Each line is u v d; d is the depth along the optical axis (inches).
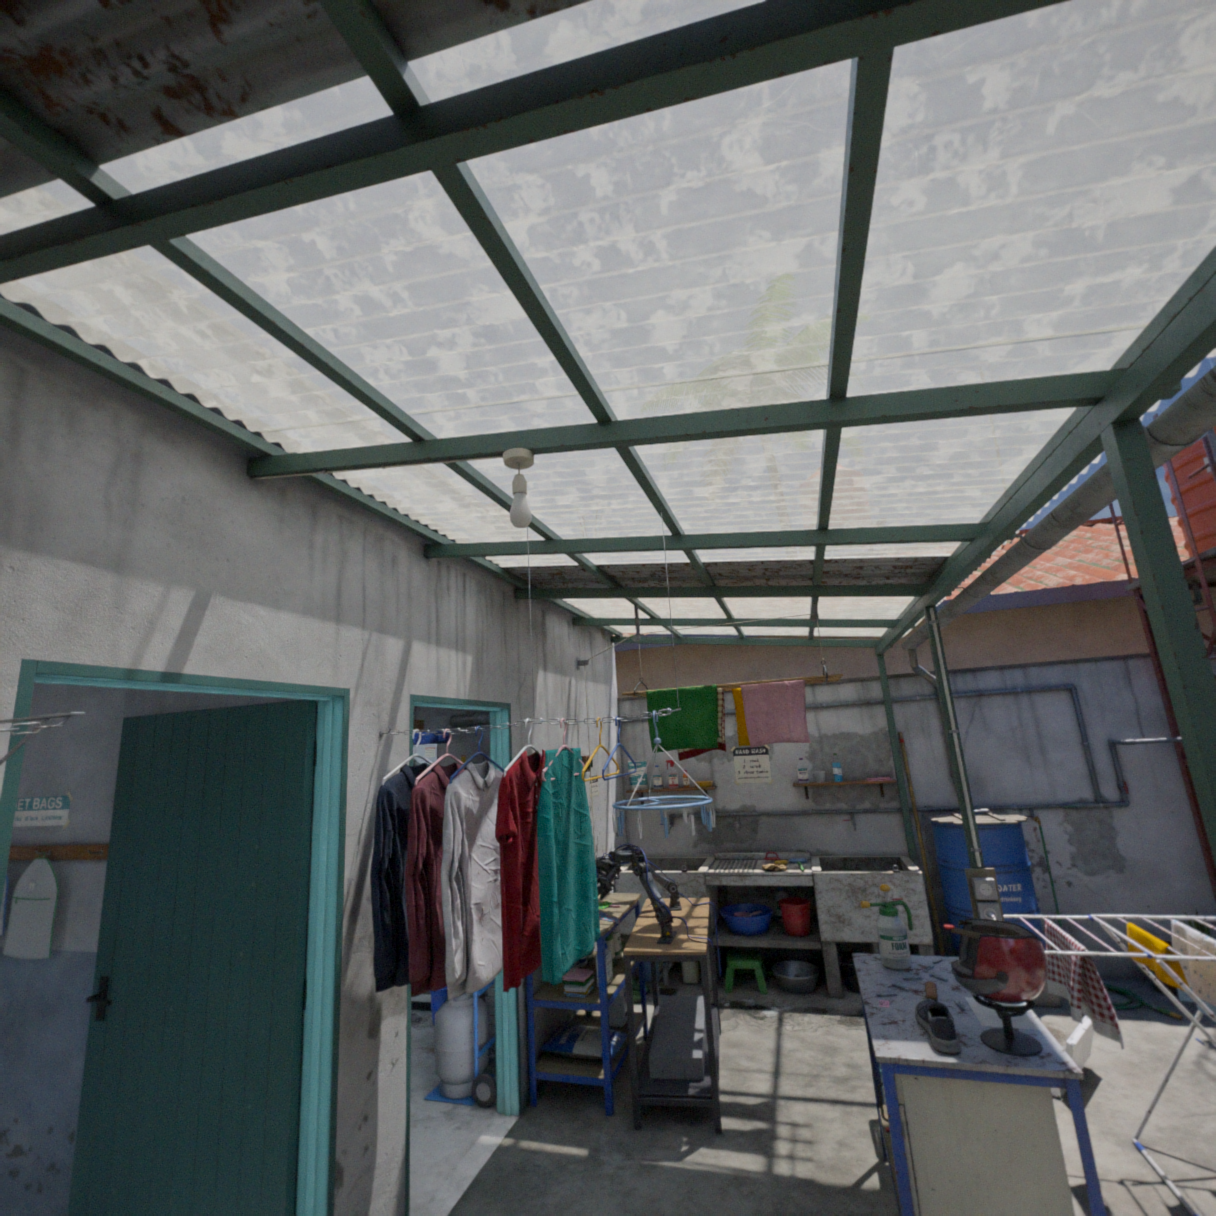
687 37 26.20
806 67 25.67
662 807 73.25
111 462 61.03
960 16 23.54
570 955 79.24
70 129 35.58
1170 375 41.39
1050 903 171.92
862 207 35.10
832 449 65.38
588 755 180.28
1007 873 156.91
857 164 32.39
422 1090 131.56
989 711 185.56
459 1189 101.12
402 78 29.49
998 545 79.74
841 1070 129.01
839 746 196.63
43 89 32.90
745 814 200.39
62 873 105.18
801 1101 119.13
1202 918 104.87
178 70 31.43
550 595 145.38
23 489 53.54
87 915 101.59
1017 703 183.70
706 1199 95.51
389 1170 85.10
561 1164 105.58
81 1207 83.36
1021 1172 70.80
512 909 76.00
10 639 51.29
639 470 74.00
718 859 199.20
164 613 64.29
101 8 28.66
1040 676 183.21
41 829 108.81
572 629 185.50
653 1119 116.45
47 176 38.18
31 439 54.61
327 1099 77.20
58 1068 97.30
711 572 127.79
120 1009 87.77
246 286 47.00
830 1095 120.48
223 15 28.80
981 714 186.06
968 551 87.58
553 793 79.84
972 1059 73.20
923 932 159.21
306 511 85.74
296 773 86.20
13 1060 100.50
